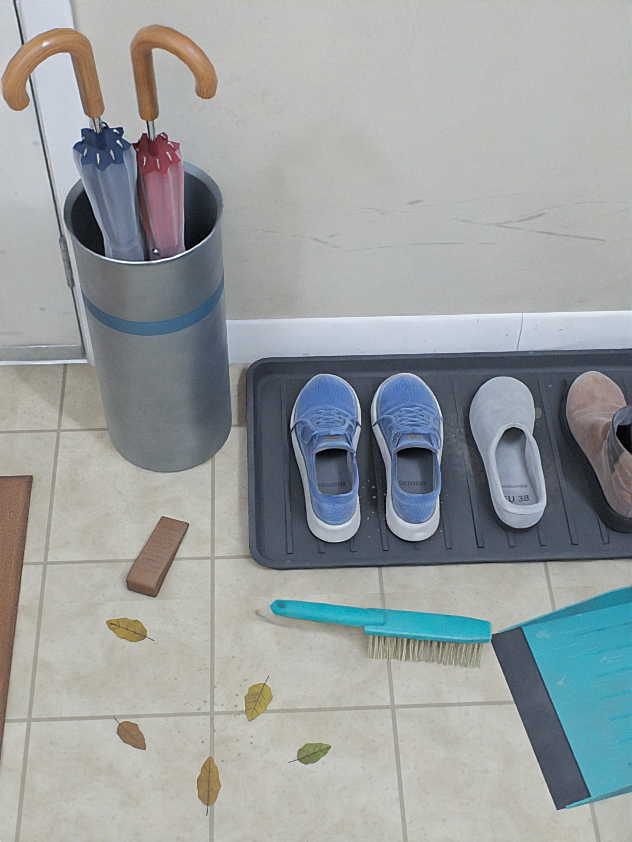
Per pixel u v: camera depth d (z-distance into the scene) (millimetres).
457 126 1553
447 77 1493
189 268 1448
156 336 1514
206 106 1511
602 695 1543
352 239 1702
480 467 1760
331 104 1517
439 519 1704
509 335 1859
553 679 1555
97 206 1299
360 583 1643
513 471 1738
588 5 1422
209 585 1637
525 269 1765
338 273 1754
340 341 1851
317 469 1717
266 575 1648
